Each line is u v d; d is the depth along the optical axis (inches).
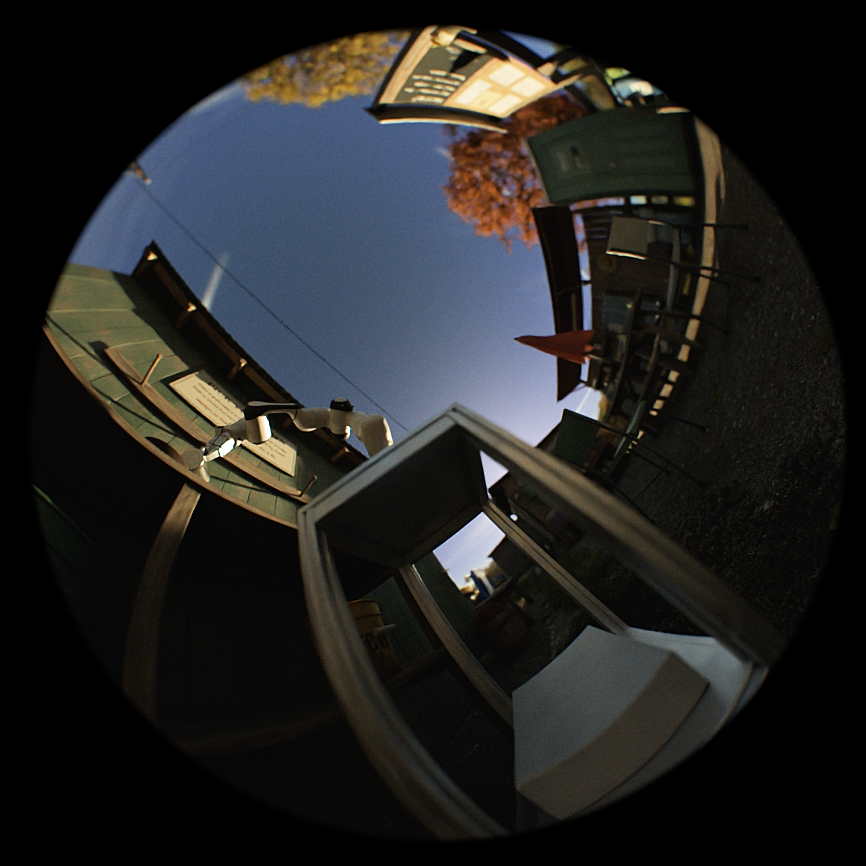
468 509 23.69
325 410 32.31
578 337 77.53
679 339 28.21
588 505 6.27
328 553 9.12
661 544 3.69
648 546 3.96
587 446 35.23
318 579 7.03
